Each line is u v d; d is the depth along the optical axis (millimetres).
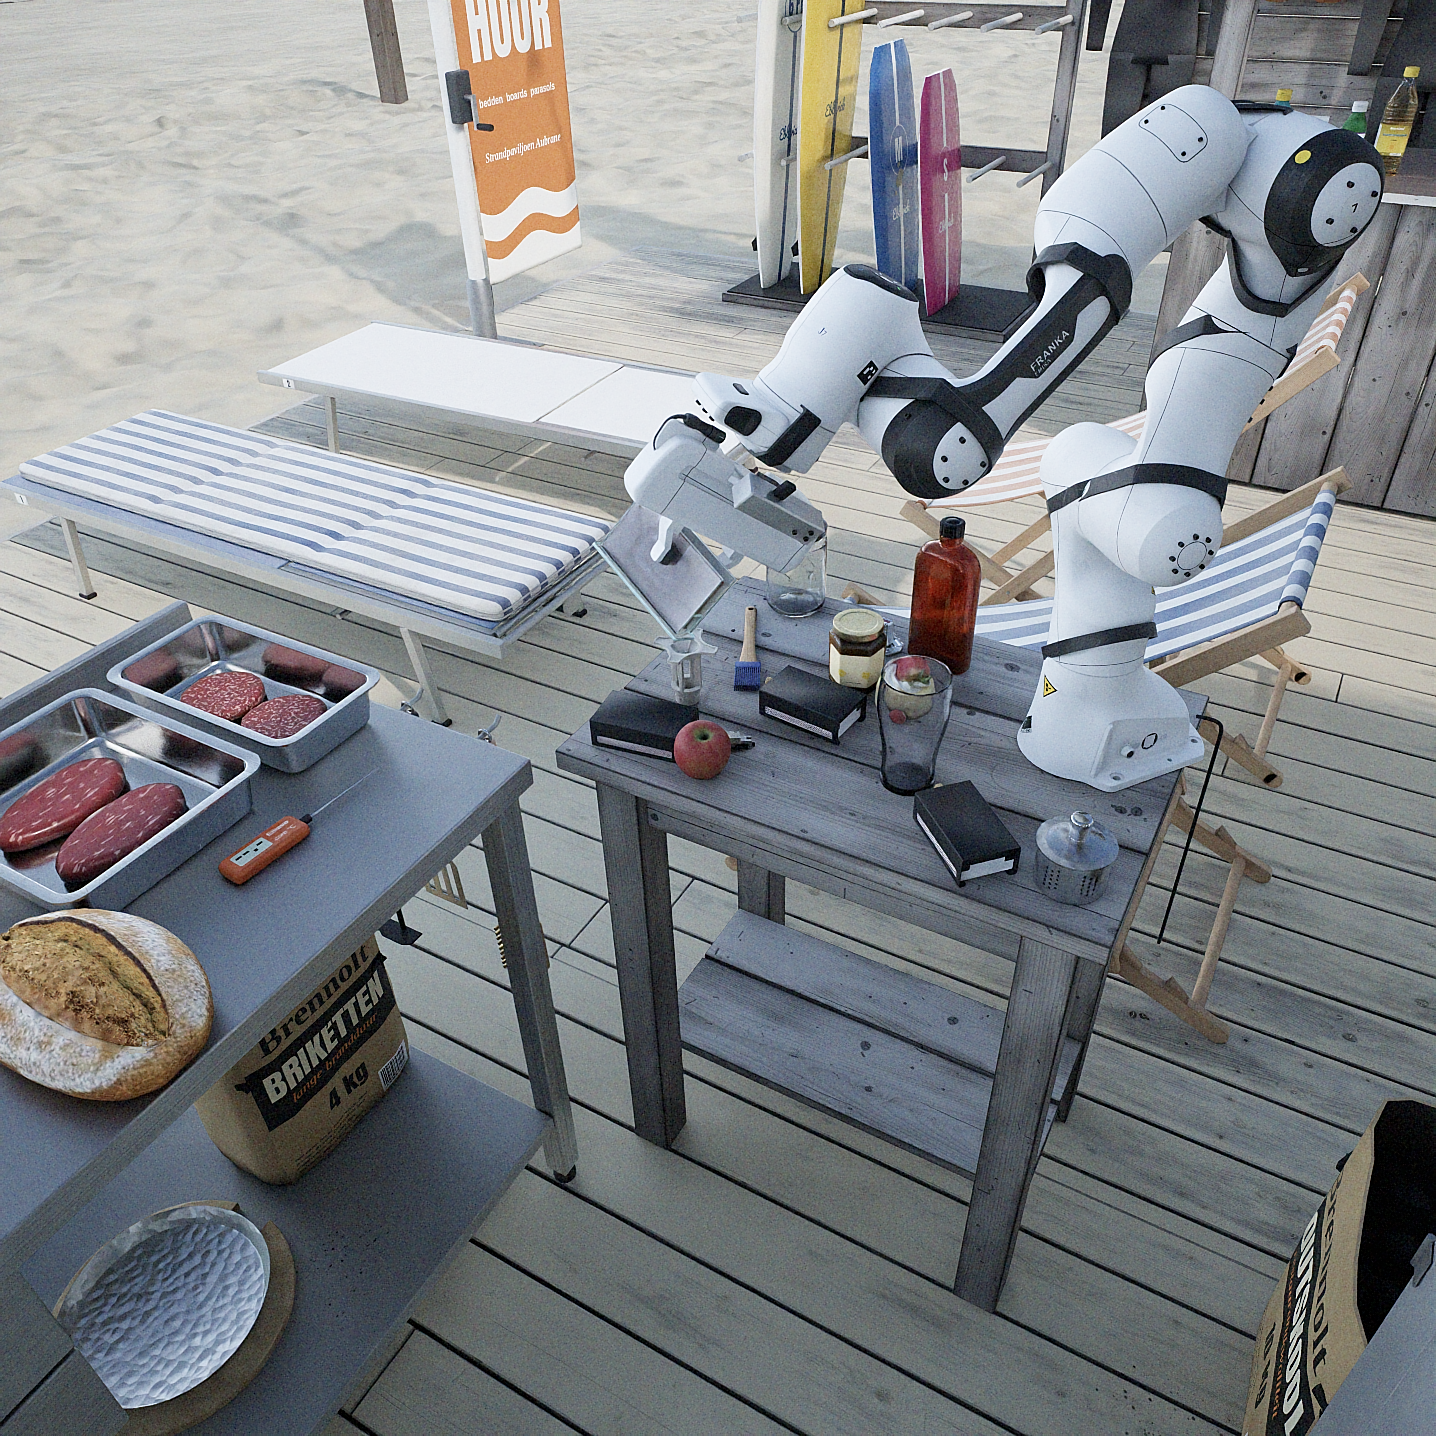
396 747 1427
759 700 1499
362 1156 1739
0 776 1358
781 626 1685
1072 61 4856
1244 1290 1748
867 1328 1716
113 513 3233
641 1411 1632
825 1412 1625
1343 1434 1066
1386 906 2368
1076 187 1002
